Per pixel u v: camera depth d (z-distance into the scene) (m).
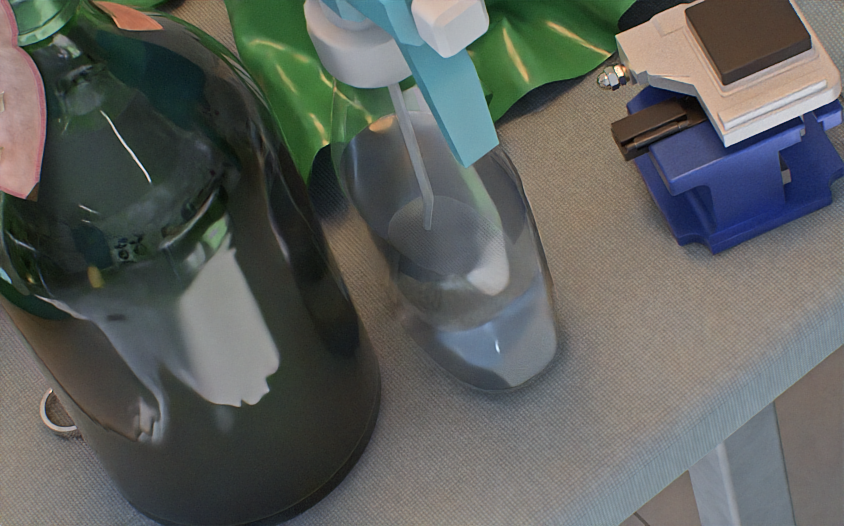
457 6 0.604
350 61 0.667
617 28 0.837
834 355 1.808
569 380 0.782
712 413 0.773
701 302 0.788
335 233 0.835
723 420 0.781
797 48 0.756
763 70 0.758
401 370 0.798
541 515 0.757
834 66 0.758
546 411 0.777
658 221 0.809
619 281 0.799
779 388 0.792
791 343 0.779
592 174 0.826
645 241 0.806
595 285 0.800
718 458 0.940
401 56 0.669
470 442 0.777
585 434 0.769
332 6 0.655
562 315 0.796
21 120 0.638
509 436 0.775
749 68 0.755
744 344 0.776
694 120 0.776
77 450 0.807
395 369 0.798
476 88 0.656
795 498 1.749
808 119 0.813
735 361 0.774
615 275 0.801
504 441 0.774
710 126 0.774
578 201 0.821
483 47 0.850
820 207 0.798
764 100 0.751
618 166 0.825
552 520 0.757
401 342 0.804
